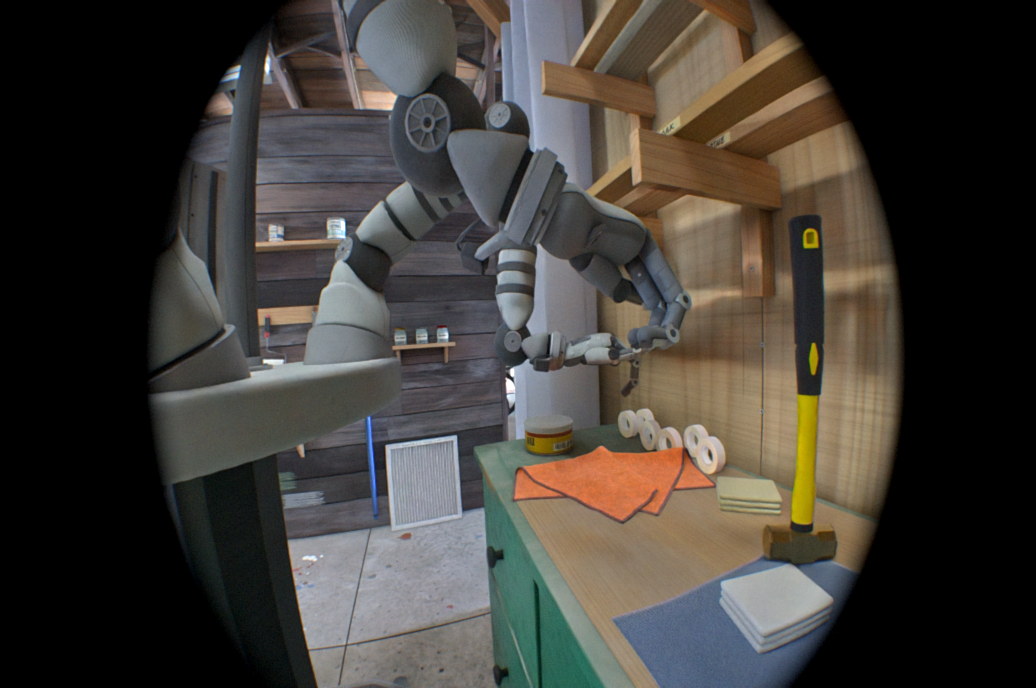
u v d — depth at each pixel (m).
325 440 2.145
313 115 2.041
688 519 0.442
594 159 1.064
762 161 0.512
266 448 0.366
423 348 2.330
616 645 0.265
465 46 2.668
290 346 2.058
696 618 0.279
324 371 0.463
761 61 0.289
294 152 2.012
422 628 1.416
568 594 0.332
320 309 0.640
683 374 0.753
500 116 0.631
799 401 0.323
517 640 0.574
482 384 2.471
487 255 0.313
